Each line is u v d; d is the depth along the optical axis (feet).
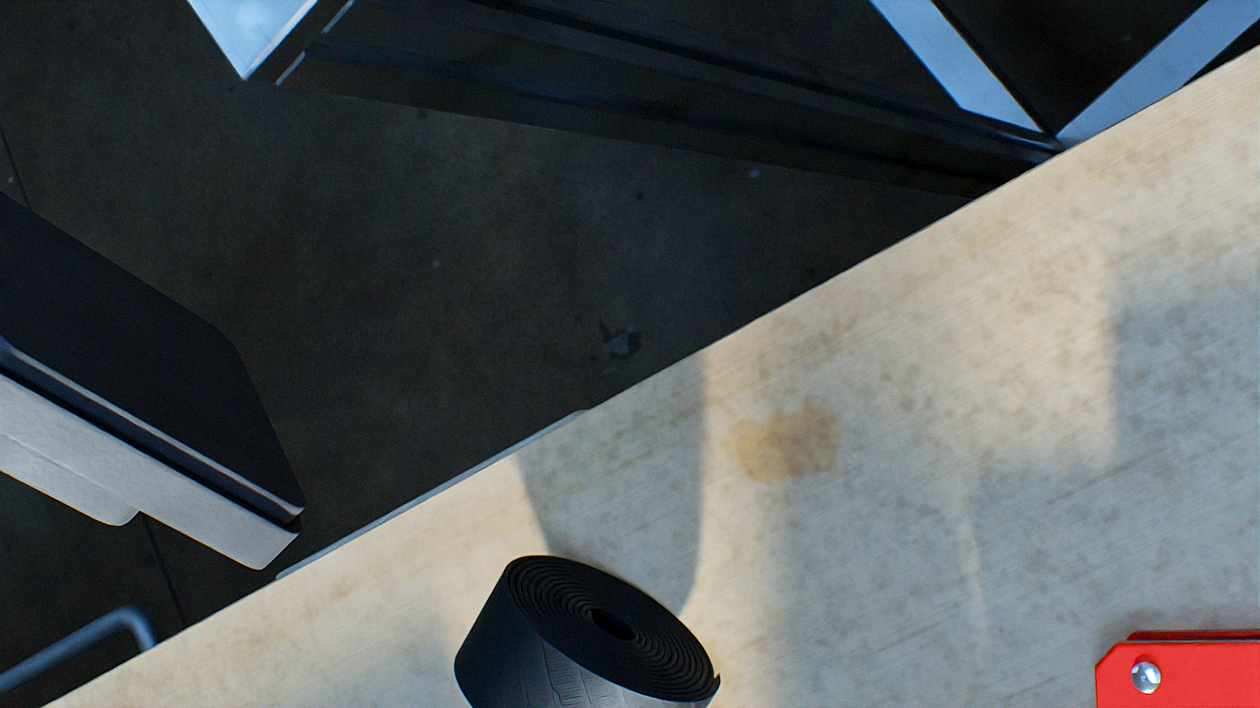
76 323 0.543
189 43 6.221
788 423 1.486
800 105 2.907
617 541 1.559
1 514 6.669
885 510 1.449
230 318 6.151
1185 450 1.340
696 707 1.416
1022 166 3.965
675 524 1.534
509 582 1.438
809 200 5.189
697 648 1.497
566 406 5.560
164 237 6.281
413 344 5.812
